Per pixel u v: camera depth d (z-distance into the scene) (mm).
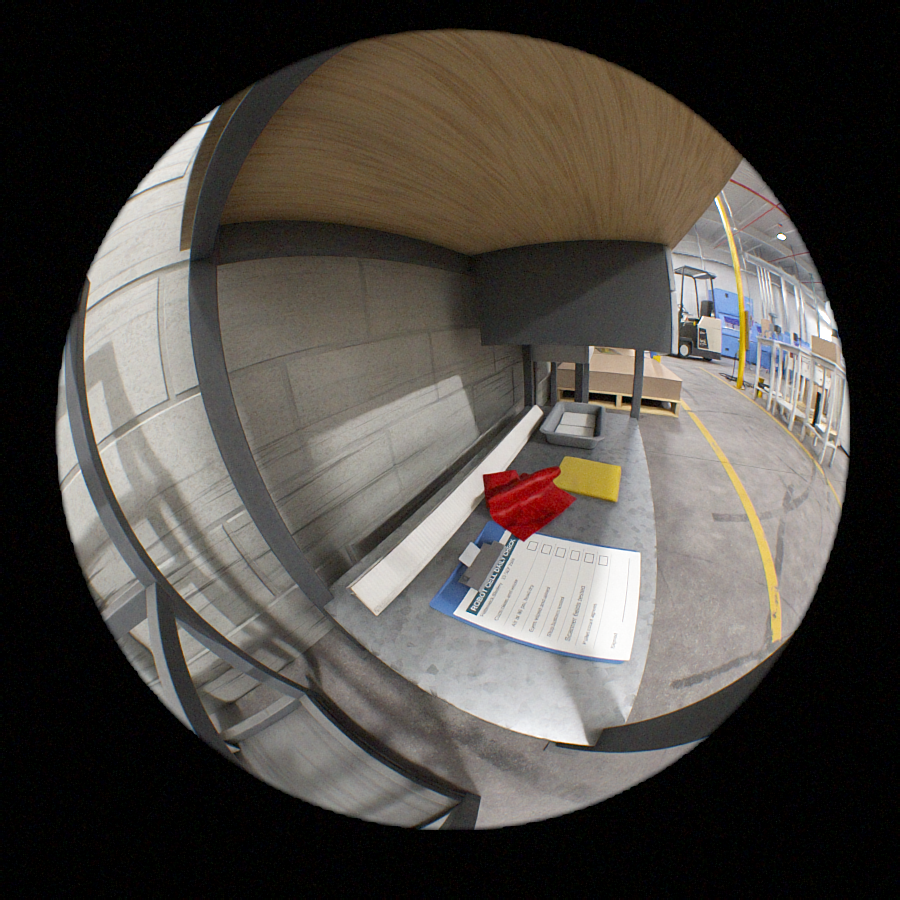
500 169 183
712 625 217
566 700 154
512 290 562
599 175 155
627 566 323
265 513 252
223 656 126
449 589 361
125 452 113
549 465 677
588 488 544
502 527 483
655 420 1332
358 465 514
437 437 744
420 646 267
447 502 506
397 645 268
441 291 666
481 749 172
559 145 118
